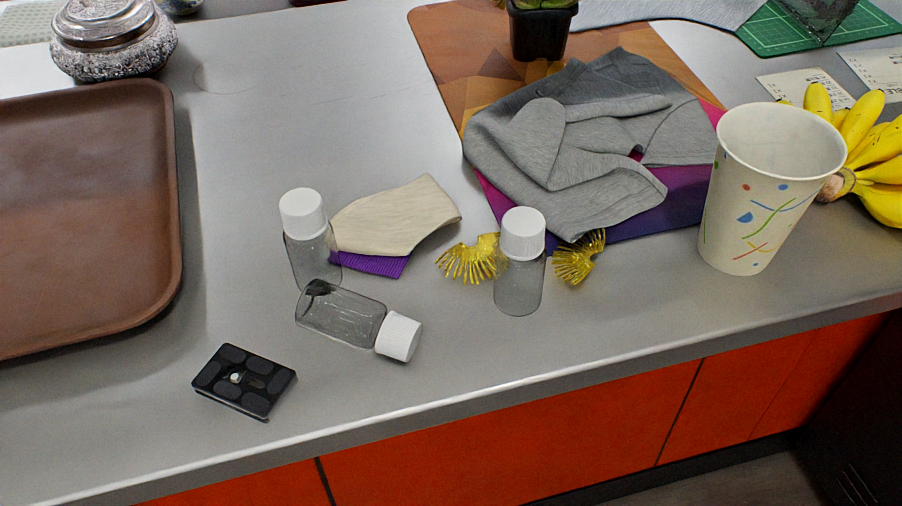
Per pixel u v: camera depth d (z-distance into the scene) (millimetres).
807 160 488
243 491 961
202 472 431
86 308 504
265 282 523
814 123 475
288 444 435
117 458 428
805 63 714
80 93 665
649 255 537
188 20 1144
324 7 807
